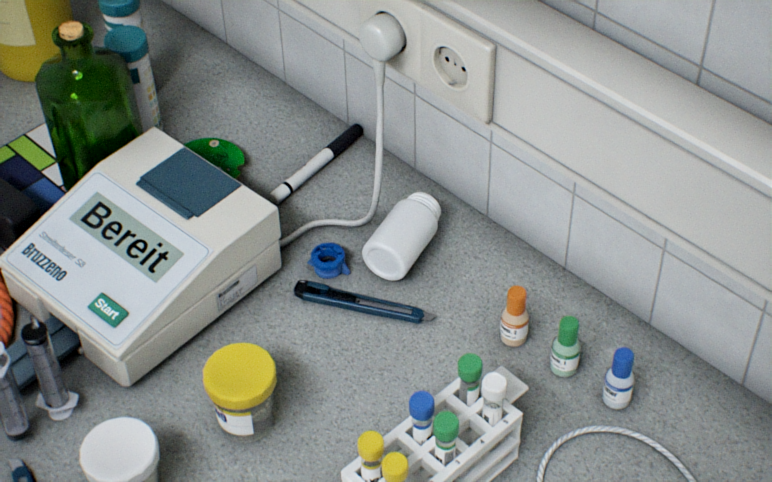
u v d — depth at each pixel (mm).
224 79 1438
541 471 1072
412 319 1186
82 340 1135
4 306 1196
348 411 1122
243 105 1406
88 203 1191
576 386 1137
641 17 986
